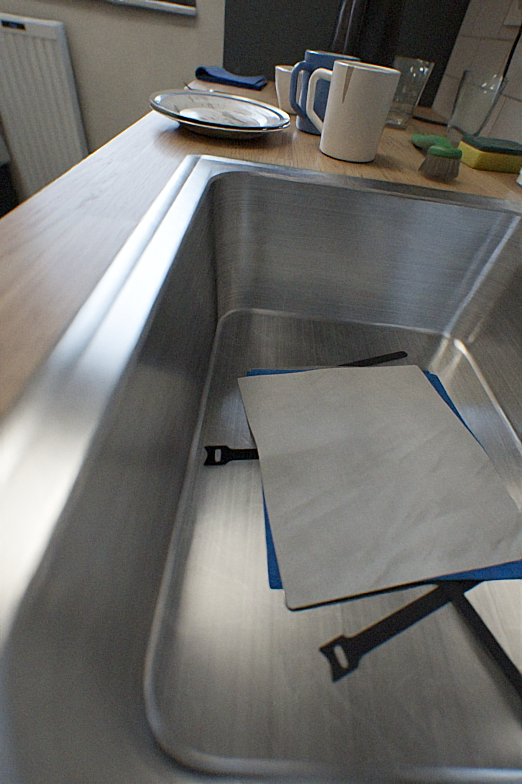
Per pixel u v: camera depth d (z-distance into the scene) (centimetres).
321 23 89.6
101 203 29.9
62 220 27.0
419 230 43.8
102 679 15.7
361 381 42.9
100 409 15.1
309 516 30.6
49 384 15.5
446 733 22.3
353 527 30.4
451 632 26.2
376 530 30.5
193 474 32.4
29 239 24.4
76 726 12.2
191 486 31.5
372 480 33.6
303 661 23.9
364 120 45.5
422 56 93.3
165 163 39.1
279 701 22.4
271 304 50.6
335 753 21.1
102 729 14.3
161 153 41.4
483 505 33.4
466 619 26.4
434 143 49.4
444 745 21.9
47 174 161.6
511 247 43.6
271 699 22.4
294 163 45.3
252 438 35.9
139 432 19.2
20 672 9.9
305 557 28.3
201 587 26.2
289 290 49.2
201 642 23.9
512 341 43.2
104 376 16.4
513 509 33.5
